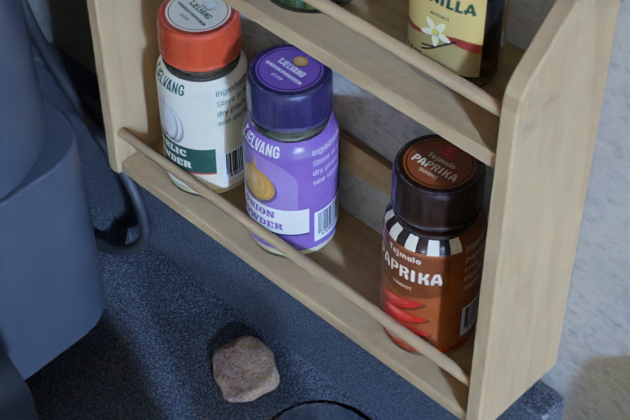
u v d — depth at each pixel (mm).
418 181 667
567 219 659
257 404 874
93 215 983
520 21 633
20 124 747
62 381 887
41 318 831
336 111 767
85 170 973
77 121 942
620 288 679
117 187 952
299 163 734
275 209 758
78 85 921
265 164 738
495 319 656
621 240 661
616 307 689
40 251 800
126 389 882
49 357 855
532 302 679
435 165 674
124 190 947
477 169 673
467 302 717
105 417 868
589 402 744
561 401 751
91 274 850
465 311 720
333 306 763
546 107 583
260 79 716
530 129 582
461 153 680
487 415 710
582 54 583
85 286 848
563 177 631
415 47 616
